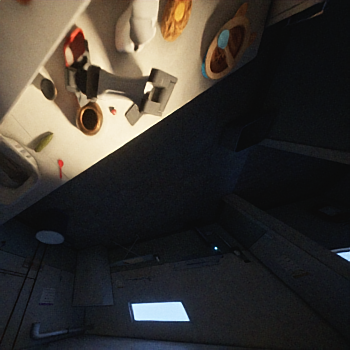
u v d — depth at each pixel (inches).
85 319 111.08
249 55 20.40
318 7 26.72
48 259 103.53
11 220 88.67
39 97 23.97
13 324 65.76
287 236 54.25
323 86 30.20
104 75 15.67
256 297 67.38
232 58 19.52
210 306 74.59
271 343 57.26
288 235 54.26
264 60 36.63
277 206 85.53
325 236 67.11
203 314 74.19
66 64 20.00
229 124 47.77
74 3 10.65
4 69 13.48
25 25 11.43
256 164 63.24
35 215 93.55
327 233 67.35
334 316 49.88
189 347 62.01
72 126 27.82
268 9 17.28
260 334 60.13
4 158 32.80
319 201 76.22
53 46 12.37
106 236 121.95
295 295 61.33
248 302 67.83
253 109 45.12
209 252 91.00
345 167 64.53
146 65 21.05
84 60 18.34
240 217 74.35
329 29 26.64
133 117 26.47
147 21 14.33
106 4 16.80
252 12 17.43
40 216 94.63
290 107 36.68
